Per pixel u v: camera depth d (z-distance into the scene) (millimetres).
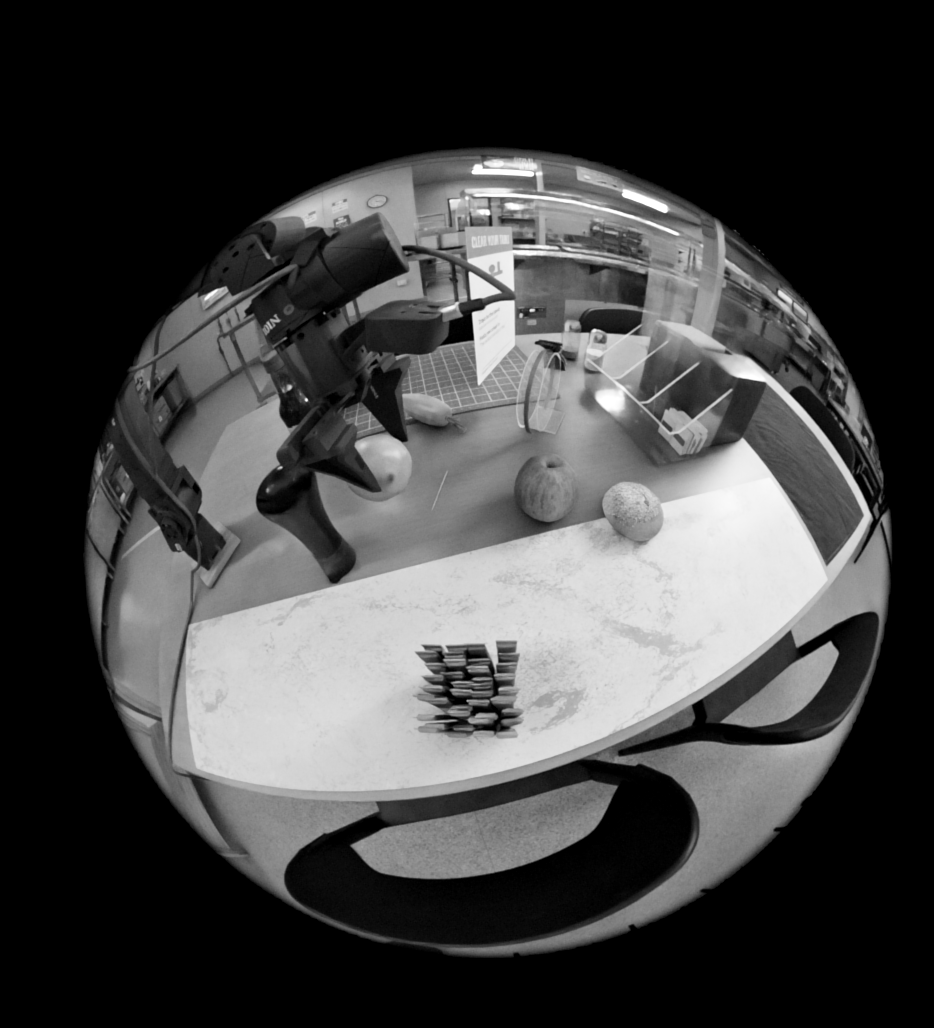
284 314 129
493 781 219
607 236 4124
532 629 288
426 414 423
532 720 245
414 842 660
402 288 2939
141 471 166
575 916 102
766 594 281
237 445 507
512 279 458
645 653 267
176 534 249
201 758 196
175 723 214
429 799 416
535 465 307
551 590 307
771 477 386
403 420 282
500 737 170
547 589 308
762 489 369
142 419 144
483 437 432
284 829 617
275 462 450
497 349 526
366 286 141
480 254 322
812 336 2125
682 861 112
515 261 1385
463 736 173
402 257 133
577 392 493
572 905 123
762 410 509
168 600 318
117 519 1329
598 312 676
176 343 79
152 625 1039
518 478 323
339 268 114
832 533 318
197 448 1961
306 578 329
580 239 3965
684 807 183
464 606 303
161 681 244
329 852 232
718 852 449
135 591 1169
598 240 4176
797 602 268
